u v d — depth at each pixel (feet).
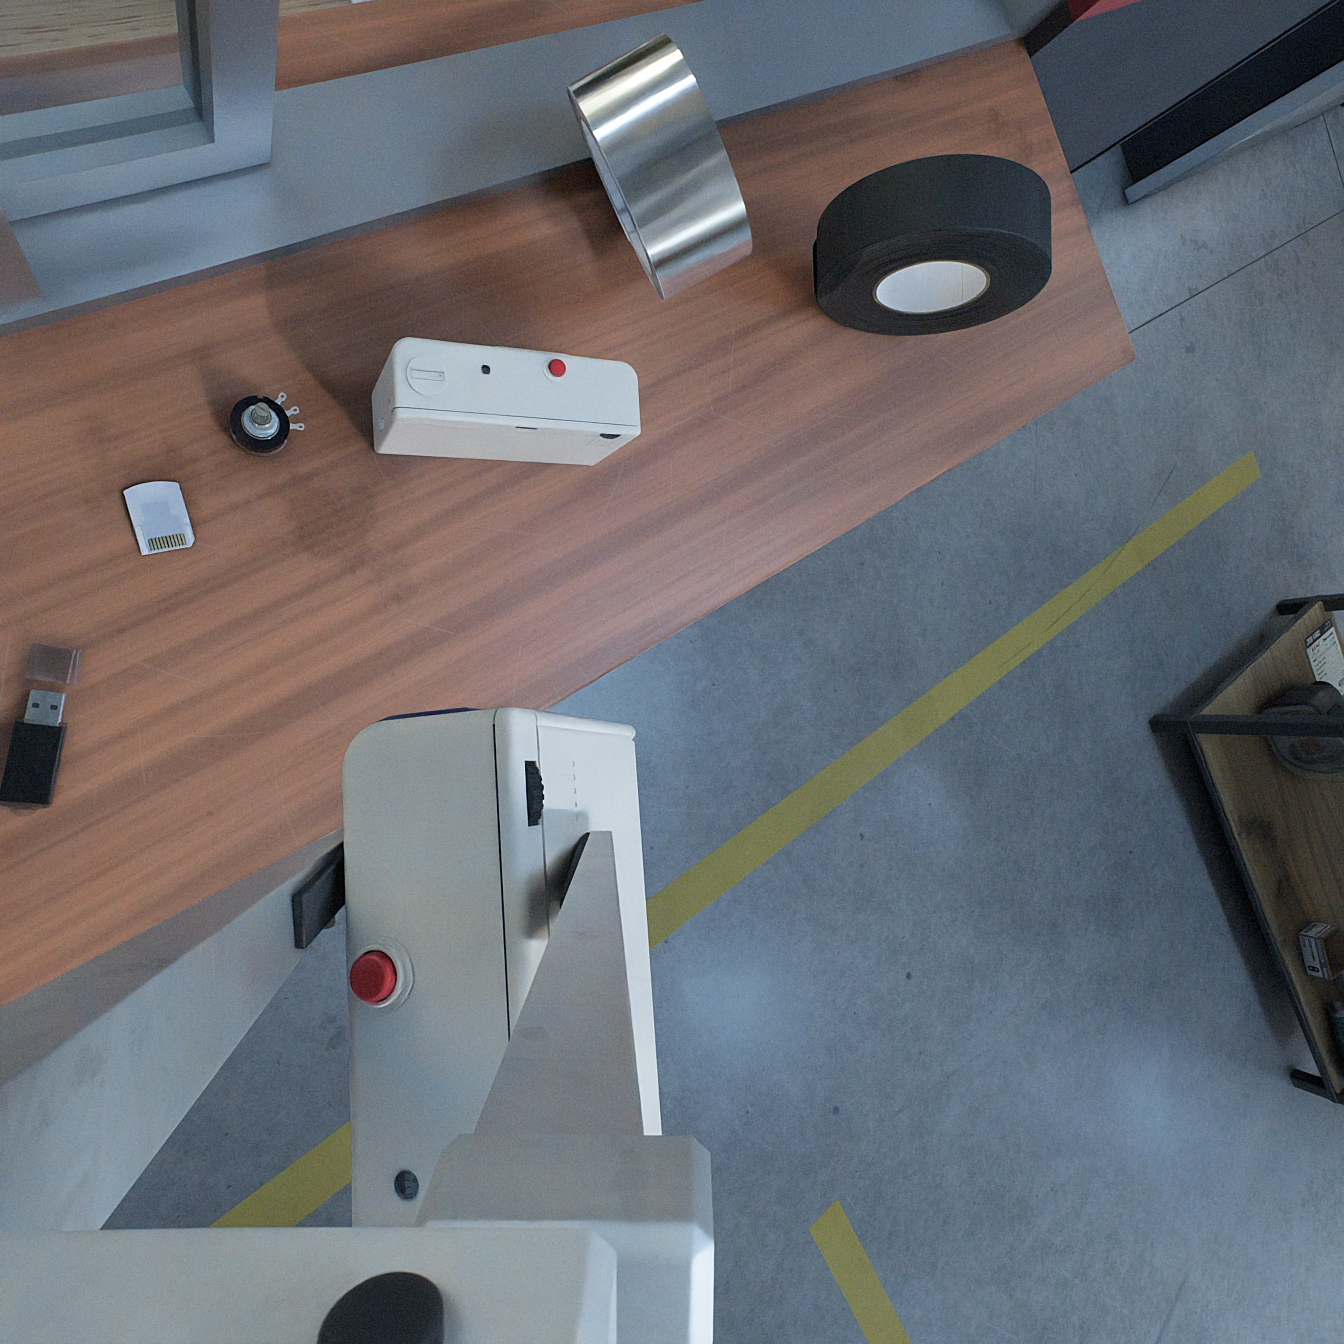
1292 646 7.760
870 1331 5.889
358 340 1.453
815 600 5.947
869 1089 5.974
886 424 1.951
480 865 0.495
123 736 1.281
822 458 1.868
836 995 5.885
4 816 1.216
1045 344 2.194
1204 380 8.005
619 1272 0.199
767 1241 5.567
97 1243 0.171
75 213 1.251
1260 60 6.623
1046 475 7.015
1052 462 7.053
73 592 1.262
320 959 4.473
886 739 6.166
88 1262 0.166
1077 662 7.081
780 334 1.834
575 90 1.338
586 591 1.615
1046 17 2.151
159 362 1.323
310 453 1.412
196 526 1.335
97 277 1.259
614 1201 0.209
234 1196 4.259
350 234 1.444
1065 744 6.977
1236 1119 7.729
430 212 1.511
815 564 5.960
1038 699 6.862
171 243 1.302
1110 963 7.103
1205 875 7.698
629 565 1.656
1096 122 3.680
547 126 1.578
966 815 6.473
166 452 1.322
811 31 1.856
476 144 1.518
